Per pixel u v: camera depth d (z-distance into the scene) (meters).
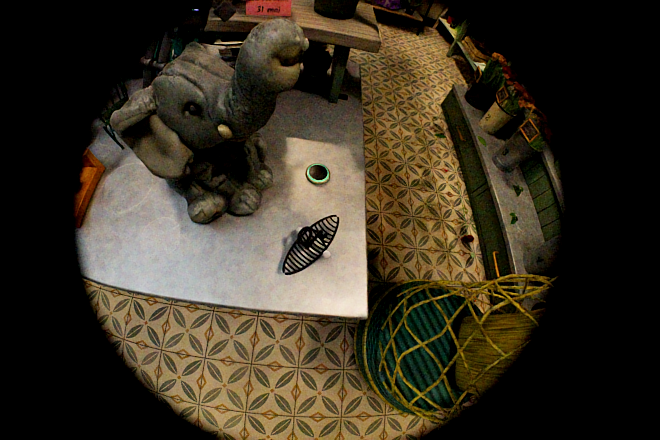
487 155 1.284
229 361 0.843
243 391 0.802
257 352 0.875
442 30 2.700
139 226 0.314
